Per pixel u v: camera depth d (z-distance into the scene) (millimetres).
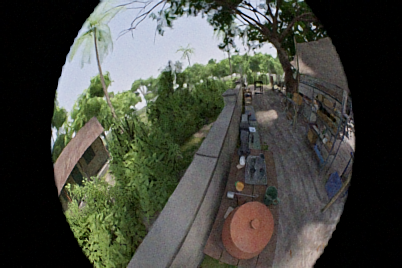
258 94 6321
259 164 867
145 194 1077
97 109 4083
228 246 280
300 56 959
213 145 840
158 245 270
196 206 452
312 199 486
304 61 926
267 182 676
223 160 975
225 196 734
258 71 13651
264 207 306
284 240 434
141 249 224
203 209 568
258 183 710
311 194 560
